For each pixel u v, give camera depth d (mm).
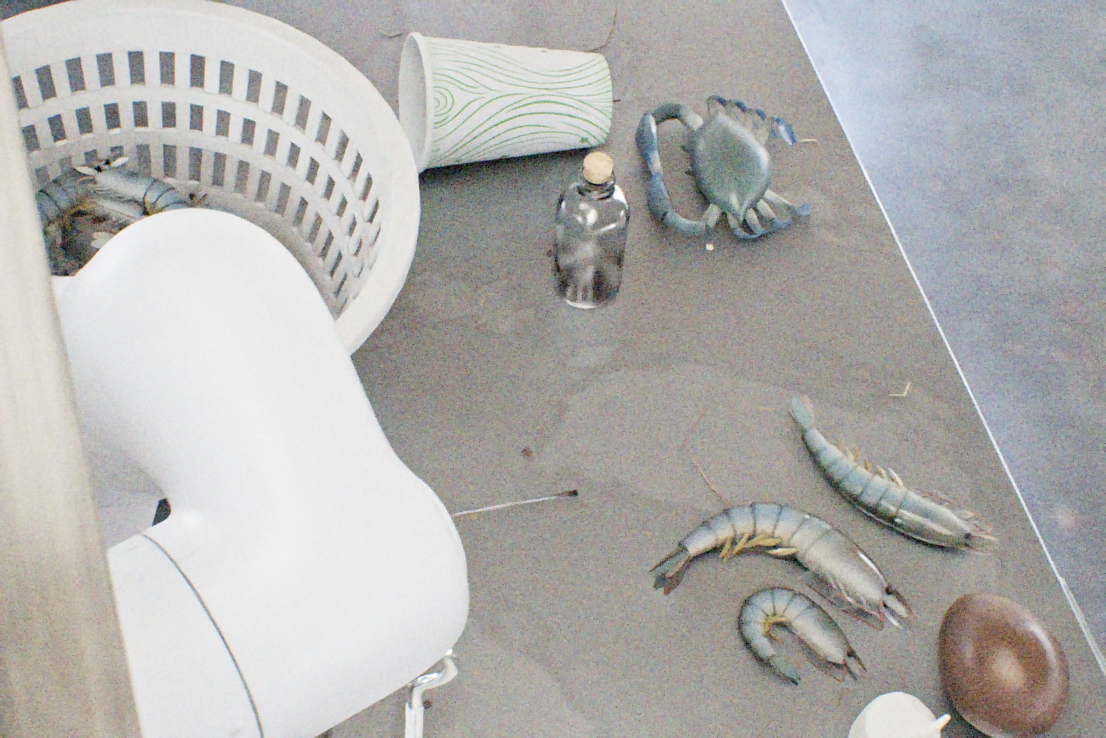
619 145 1405
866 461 1260
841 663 1189
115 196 1288
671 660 1192
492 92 1339
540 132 1357
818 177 1398
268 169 1322
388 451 730
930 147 2585
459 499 1245
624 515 1244
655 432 1278
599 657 1191
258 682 697
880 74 2649
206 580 699
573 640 1196
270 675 698
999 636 1144
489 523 1237
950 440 1286
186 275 717
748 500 1255
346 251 1284
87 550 426
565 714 1170
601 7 1475
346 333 1155
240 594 698
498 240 1355
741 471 1266
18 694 407
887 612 1209
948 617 1172
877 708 1137
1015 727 1139
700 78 1442
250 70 1426
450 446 1265
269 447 708
